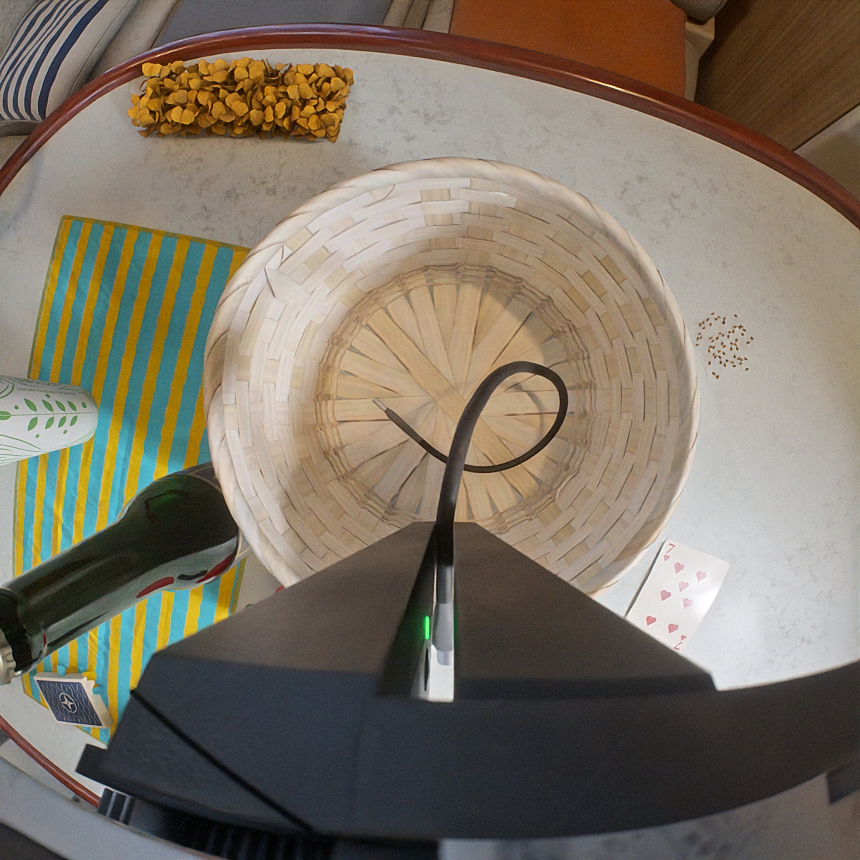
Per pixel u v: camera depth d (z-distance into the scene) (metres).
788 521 0.281
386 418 0.292
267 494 0.194
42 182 0.301
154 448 0.312
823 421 0.272
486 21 0.414
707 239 0.268
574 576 0.177
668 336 0.145
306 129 0.271
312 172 0.284
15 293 0.312
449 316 0.284
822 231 0.259
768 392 0.274
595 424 0.273
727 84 0.486
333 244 0.193
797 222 0.260
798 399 0.272
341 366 0.293
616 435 0.237
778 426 0.275
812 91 0.285
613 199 0.271
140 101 0.262
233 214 0.291
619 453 0.225
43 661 0.346
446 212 0.195
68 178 0.299
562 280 0.234
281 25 0.263
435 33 0.257
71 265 0.304
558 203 0.143
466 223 0.210
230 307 0.152
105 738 0.348
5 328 0.316
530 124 0.270
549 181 0.137
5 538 0.336
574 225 0.164
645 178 0.267
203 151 0.288
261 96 0.256
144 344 0.305
